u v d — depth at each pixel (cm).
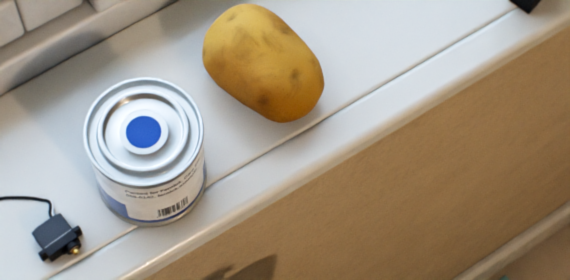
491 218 144.4
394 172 97.2
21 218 71.0
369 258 120.3
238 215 72.1
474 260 165.3
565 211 172.9
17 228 70.7
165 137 66.2
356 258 116.6
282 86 70.2
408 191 105.8
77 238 69.6
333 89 75.7
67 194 71.8
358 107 75.2
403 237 121.7
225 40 71.5
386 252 122.9
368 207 101.9
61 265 69.7
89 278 69.4
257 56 70.7
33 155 72.9
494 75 90.8
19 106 74.5
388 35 77.7
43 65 75.1
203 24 77.6
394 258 128.3
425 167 102.2
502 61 78.1
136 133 66.2
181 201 69.1
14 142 73.3
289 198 85.6
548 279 179.6
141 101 67.3
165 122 66.6
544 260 181.0
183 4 78.3
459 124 96.9
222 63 71.4
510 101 100.8
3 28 70.7
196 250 82.9
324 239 102.2
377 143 87.2
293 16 78.1
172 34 77.2
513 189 136.9
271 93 70.1
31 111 74.3
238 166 73.1
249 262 93.9
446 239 137.7
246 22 71.9
